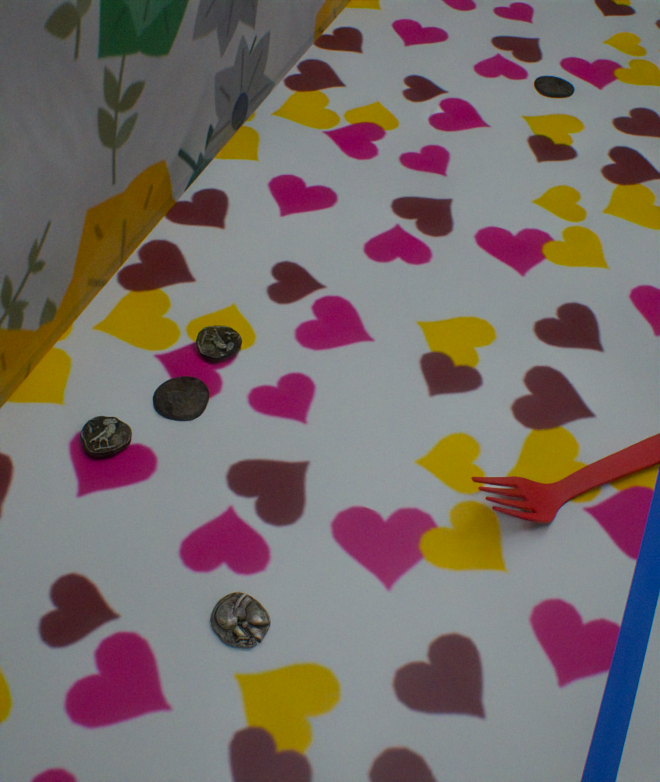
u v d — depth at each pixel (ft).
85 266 1.755
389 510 1.554
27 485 1.543
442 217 2.044
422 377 1.745
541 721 1.337
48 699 1.316
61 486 1.546
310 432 1.648
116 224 1.812
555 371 1.775
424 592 1.461
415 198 2.081
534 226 2.044
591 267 1.970
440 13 2.620
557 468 1.629
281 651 1.385
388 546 1.510
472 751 1.304
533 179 2.152
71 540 1.483
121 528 1.502
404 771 1.281
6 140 1.408
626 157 2.232
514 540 1.531
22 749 1.268
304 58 2.424
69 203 1.631
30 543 1.474
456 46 2.510
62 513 1.513
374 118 2.269
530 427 1.684
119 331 1.774
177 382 1.692
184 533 1.503
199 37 1.871
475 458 1.633
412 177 2.129
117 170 1.747
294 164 2.133
